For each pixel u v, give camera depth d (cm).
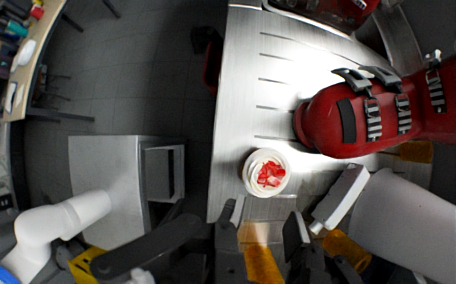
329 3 23.4
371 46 28.2
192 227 7.0
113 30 103.2
